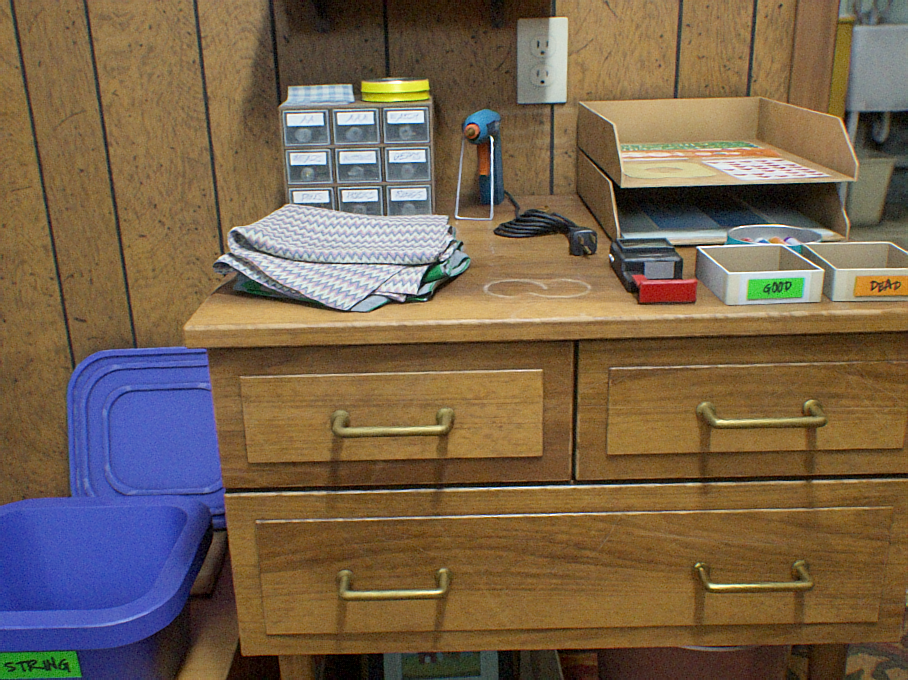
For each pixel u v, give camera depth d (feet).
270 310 2.795
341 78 4.301
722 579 2.984
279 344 2.685
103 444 4.658
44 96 4.326
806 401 2.778
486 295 2.887
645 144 4.269
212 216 4.514
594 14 4.210
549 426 2.816
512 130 4.380
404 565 2.966
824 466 2.862
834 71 12.421
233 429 2.818
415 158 3.832
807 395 2.773
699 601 3.011
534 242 3.529
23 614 3.147
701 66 4.285
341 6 4.197
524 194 4.480
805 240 3.253
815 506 2.908
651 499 2.899
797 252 3.044
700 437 2.818
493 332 2.673
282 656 3.287
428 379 2.755
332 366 2.751
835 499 2.900
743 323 2.665
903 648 4.876
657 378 2.754
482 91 4.321
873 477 2.892
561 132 4.383
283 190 4.472
